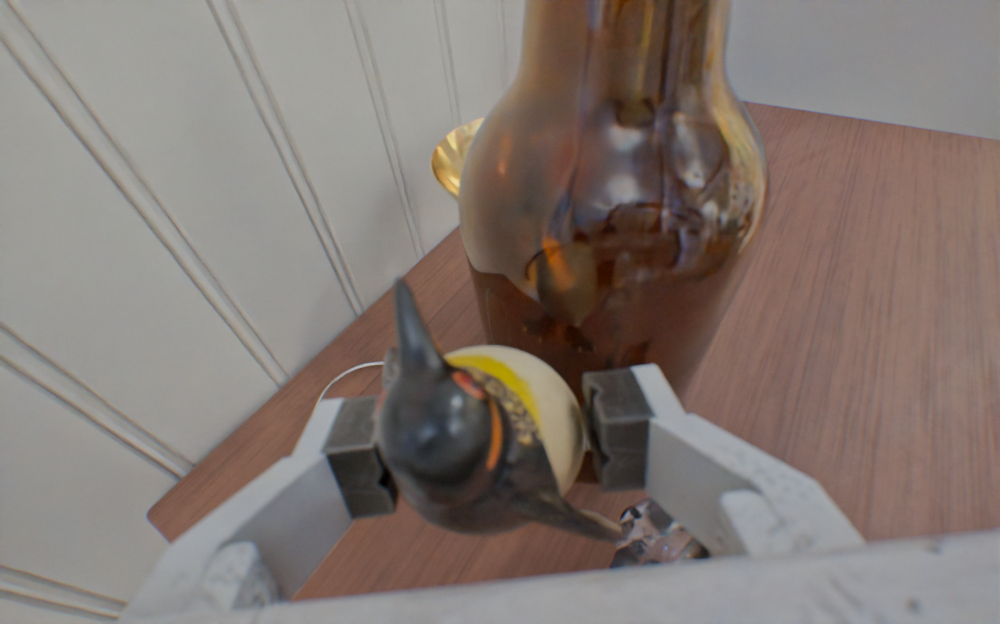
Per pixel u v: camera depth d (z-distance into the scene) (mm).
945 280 284
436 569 194
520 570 191
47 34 142
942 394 232
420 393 54
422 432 52
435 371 56
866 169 372
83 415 191
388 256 315
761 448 220
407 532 205
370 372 268
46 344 170
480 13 306
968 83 448
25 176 149
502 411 67
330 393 260
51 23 142
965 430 218
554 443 75
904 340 256
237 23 188
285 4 199
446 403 54
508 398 70
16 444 173
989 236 308
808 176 372
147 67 166
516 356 87
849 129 418
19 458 175
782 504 59
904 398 232
